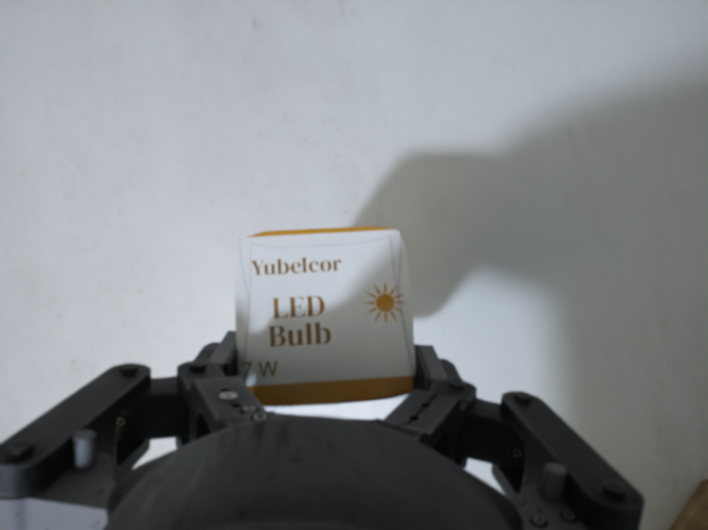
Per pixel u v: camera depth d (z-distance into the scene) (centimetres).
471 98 42.0
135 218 45.6
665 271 40.4
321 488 7.5
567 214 41.2
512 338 41.8
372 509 7.2
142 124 45.4
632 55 40.5
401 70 42.7
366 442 8.9
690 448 40.3
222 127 44.5
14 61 46.8
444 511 7.9
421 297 42.6
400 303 20.5
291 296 20.4
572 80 41.1
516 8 41.5
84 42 46.0
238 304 20.4
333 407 43.6
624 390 40.8
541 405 17.1
